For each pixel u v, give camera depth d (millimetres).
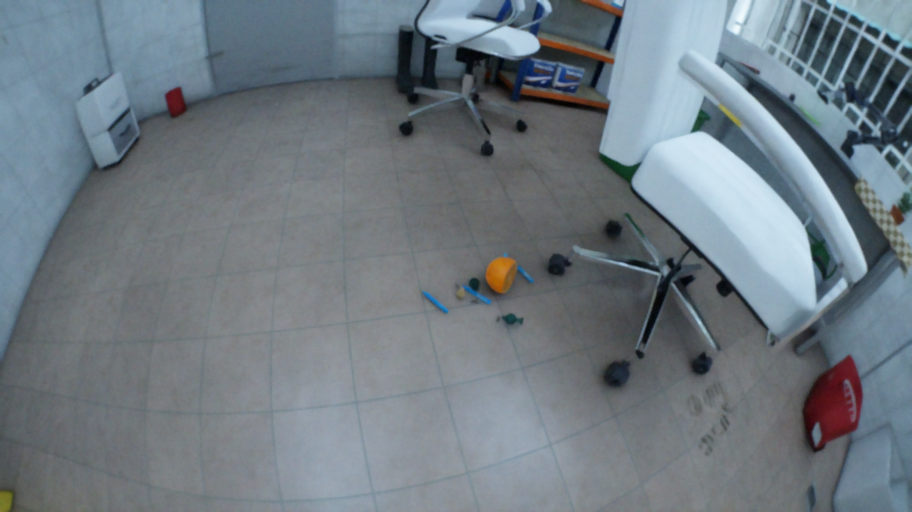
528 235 1007
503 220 1031
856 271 186
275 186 953
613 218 1172
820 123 817
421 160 1177
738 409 692
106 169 849
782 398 726
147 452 349
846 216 772
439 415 608
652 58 403
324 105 1391
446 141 1305
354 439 540
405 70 1587
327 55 1511
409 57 1546
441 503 489
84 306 461
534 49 1079
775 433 627
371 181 1046
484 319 780
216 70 1264
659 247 1118
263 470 447
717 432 639
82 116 536
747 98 277
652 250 841
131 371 447
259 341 620
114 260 604
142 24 693
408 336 713
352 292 758
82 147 681
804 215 1087
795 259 345
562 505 510
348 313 719
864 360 594
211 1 898
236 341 603
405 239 902
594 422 643
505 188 1151
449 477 526
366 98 1497
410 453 545
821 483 425
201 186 893
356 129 1265
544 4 1068
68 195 620
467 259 896
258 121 1225
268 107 1328
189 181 898
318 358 632
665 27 353
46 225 448
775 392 742
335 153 1125
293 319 677
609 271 973
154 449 364
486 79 1754
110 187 785
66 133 500
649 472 565
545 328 793
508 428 612
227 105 1321
